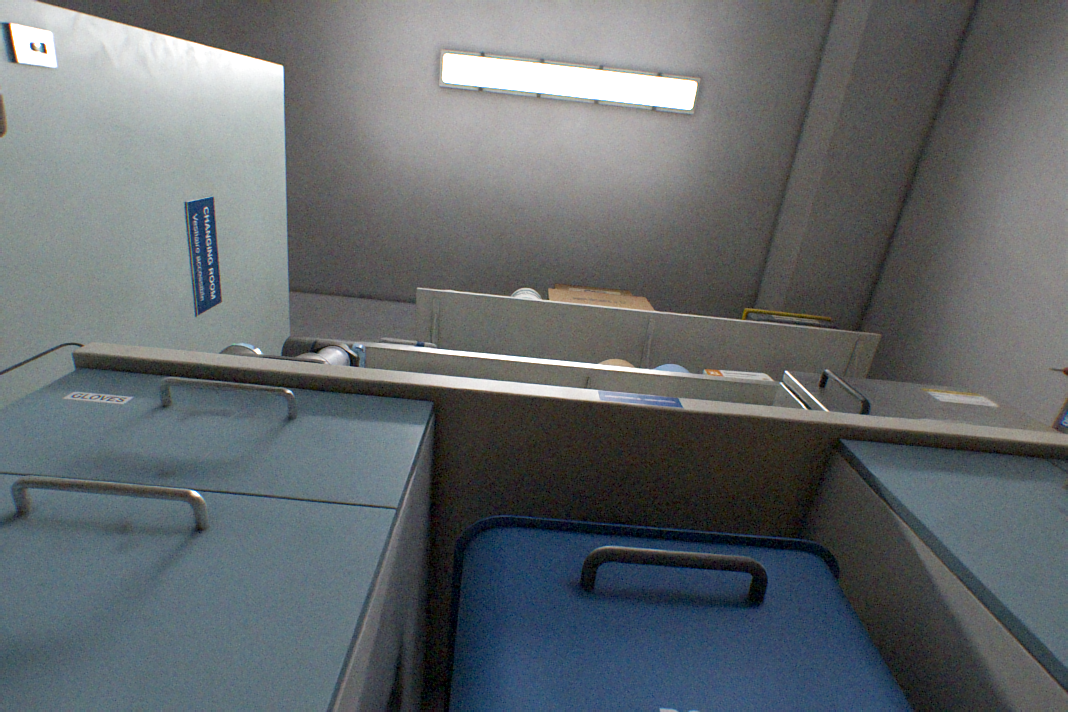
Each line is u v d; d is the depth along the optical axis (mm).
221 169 1393
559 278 2877
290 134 2615
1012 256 1861
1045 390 1704
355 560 459
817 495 784
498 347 2163
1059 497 665
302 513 506
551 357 2177
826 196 2410
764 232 2772
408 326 2606
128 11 2423
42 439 569
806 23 2413
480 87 2483
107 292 1051
